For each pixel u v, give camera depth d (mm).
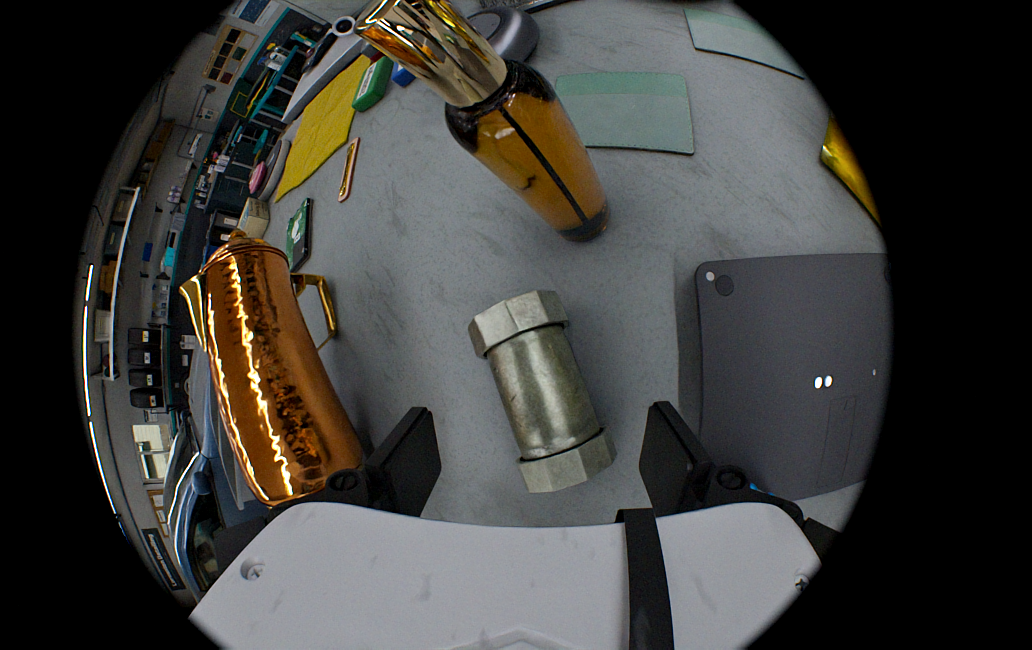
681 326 136
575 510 158
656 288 144
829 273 73
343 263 297
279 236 430
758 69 86
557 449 124
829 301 74
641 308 148
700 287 116
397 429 94
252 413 163
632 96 143
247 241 200
